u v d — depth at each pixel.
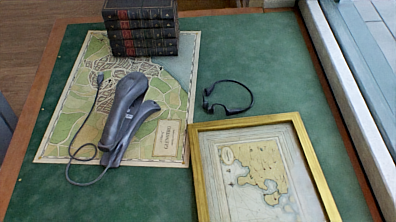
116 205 0.767
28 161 0.852
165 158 0.839
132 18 0.978
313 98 0.940
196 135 0.854
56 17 2.340
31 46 2.152
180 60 1.063
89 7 2.399
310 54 1.057
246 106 0.933
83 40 1.149
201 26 1.168
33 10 2.405
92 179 0.812
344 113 0.880
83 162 0.843
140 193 0.783
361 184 0.775
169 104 0.950
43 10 2.400
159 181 0.800
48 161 0.849
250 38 1.116
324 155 0.825
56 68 1.066
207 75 1.016
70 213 0.760
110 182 0.804
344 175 0.789
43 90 1.010
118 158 0.833
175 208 0.756
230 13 1.211
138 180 0.804
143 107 0.911
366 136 0.781
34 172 0.831
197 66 1.042
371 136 0.780
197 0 2.387
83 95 0.987
